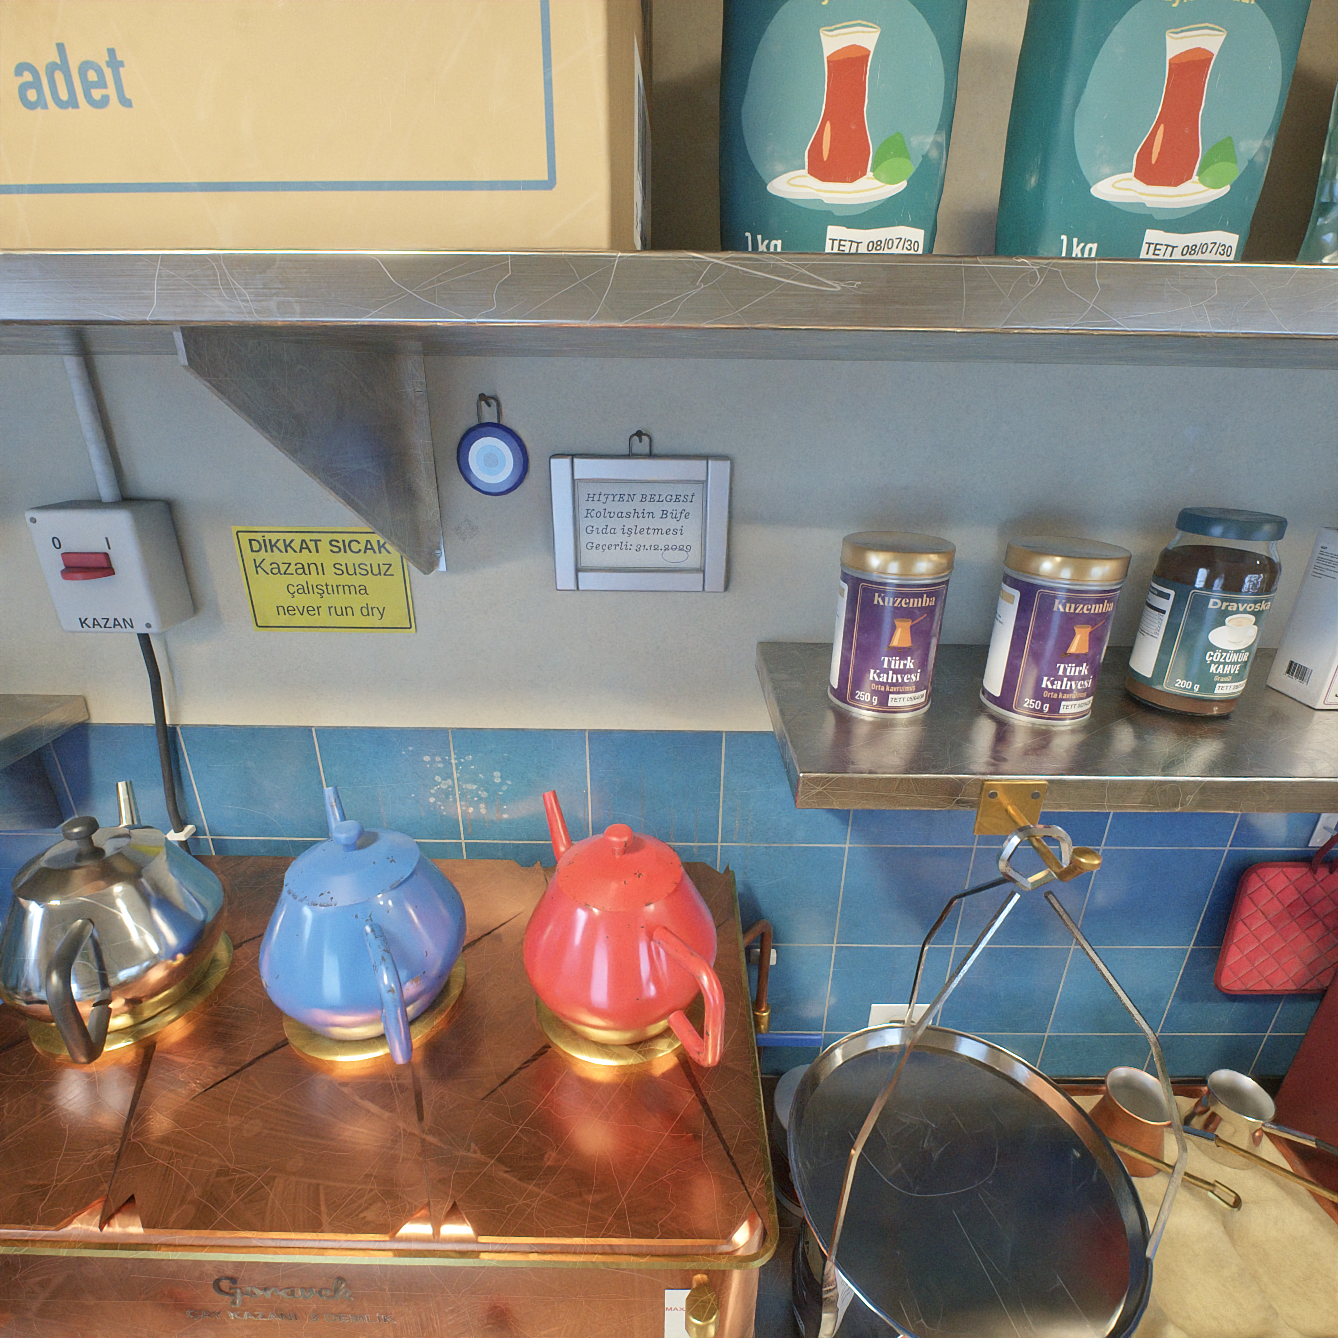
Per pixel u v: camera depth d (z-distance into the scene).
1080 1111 0.612
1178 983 0.900
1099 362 0.579
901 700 0.561
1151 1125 0.746
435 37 0.276
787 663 0.676
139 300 0.296
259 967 0.540
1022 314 0.297
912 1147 0.598
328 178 0.295
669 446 0.663
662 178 0.583
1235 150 0.382
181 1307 0.464
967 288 0.294
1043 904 0.853
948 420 0.653
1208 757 0.511
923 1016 0.455
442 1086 0.529
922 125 0.384
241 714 0.770
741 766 0.783
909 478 0.673
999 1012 0.920
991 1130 0.612
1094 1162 0.587
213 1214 0.444
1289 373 0.636
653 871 0.539
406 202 0.298
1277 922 0.829
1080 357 0.500
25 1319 0.472
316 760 0.783
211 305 0.297
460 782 0.792
